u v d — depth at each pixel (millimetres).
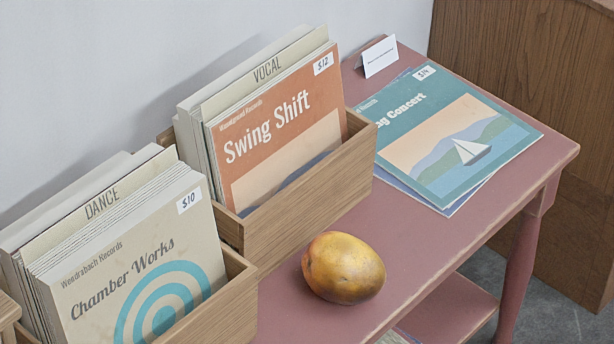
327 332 2125
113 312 1866
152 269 1903
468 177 2405
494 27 2788
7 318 1617
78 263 1785
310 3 2480
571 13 2612
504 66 2828
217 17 2261
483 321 2807
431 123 2515
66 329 1802
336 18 2586
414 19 2854
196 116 2033
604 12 2536
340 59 2682
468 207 2358
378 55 2629
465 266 3139
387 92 2579
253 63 2133
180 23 2185
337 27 2607
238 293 1984
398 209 2347
